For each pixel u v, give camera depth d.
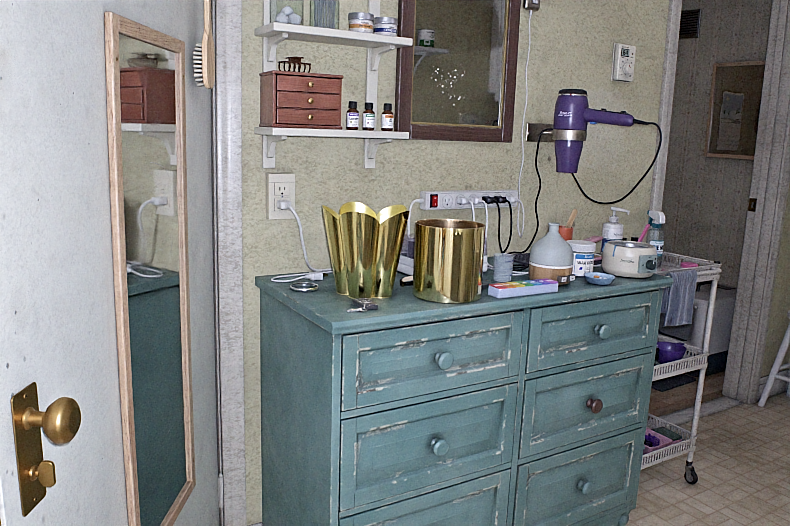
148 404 1.189
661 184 2.426
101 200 0.982
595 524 1.888
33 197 0.792
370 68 1.730
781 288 3.044
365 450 1.415
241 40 1.539
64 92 0.856
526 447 1.668
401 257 1.744
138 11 1.087
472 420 1.558
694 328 3.362
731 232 3.787
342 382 1.348
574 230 2.249
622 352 1.808
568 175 2.187
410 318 1.382
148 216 1.160
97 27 0.941
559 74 2.087
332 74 1.558
